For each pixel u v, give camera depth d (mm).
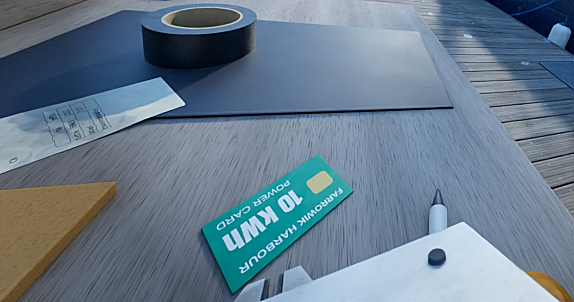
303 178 225
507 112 1755
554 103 1992
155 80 291
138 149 220
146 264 158
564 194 1235
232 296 153
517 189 262
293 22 503
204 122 258
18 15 333
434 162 271
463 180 259
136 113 247
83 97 252
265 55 381
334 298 73
